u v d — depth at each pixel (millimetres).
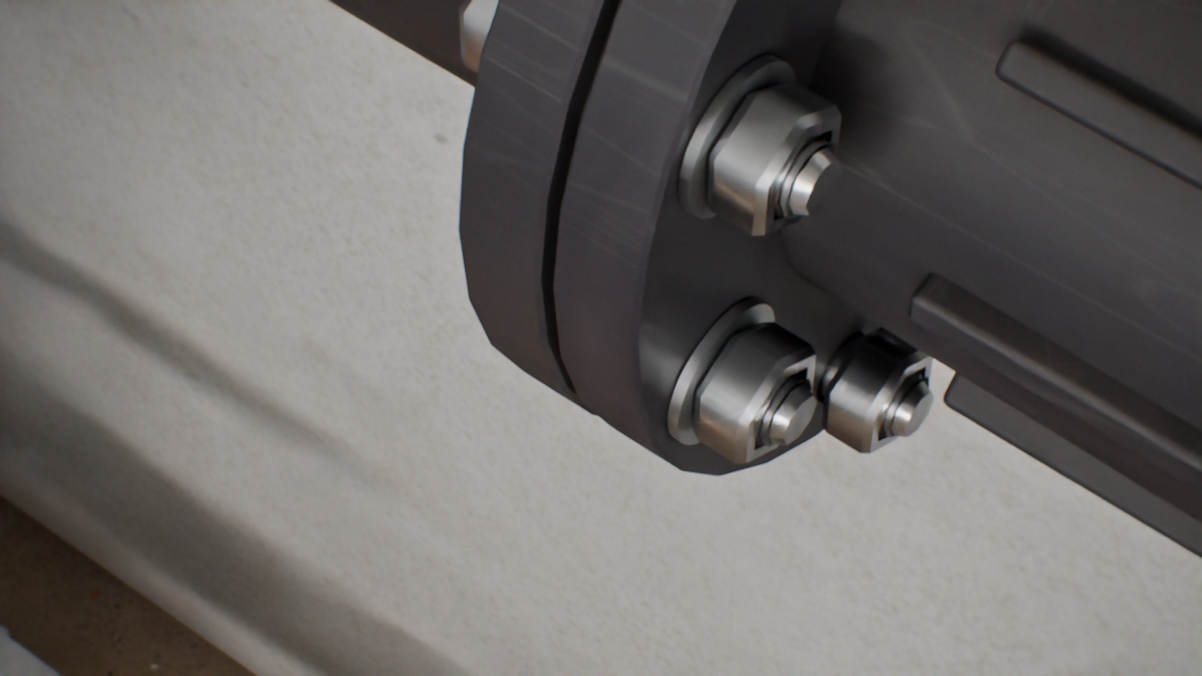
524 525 1760
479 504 1779
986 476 1437
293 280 1748
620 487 1662
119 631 2179
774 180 549
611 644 1786
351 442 1832
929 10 569
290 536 1973
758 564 1621
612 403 607
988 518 1458
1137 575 1411
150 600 2195
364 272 1689
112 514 2138
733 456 612
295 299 1761
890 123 576
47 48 1757
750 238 599
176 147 1734
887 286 599
